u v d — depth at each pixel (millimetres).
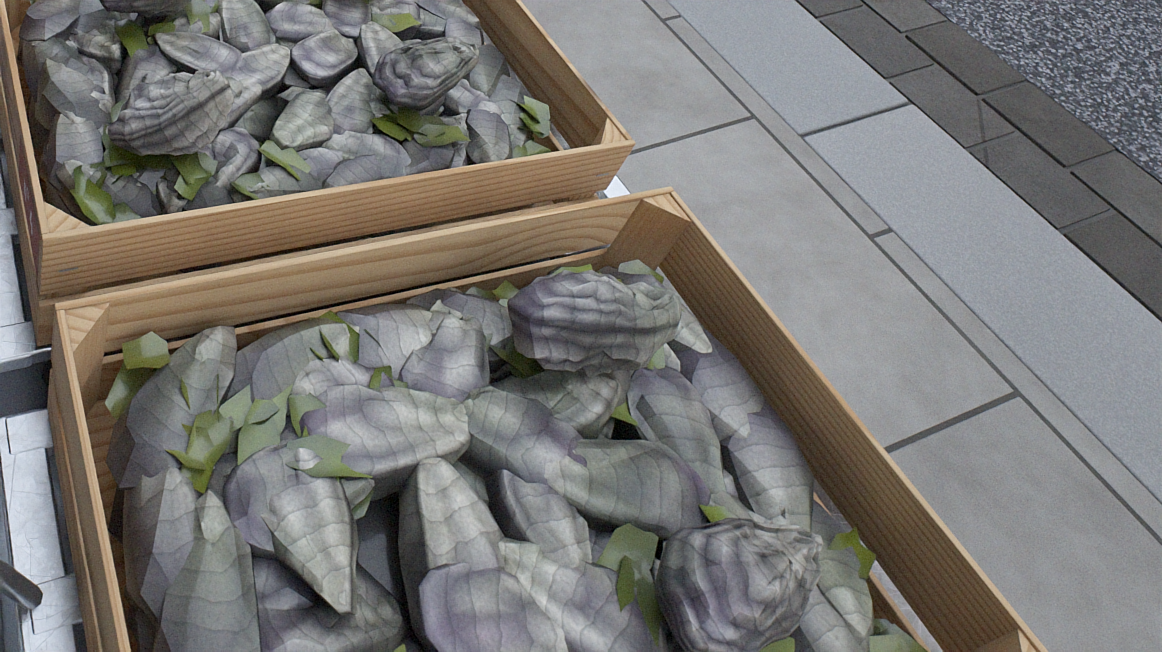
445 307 505
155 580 376
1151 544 1277
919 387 1436
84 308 433
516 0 701
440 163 589
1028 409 1415
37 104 585
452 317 496
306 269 481
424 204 558
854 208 1688
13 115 544
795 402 498
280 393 448
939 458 1355
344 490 413
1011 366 1467
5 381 602
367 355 474
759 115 1853
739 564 373
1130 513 1307
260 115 606
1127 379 1457
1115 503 1316
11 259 557
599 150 589
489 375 476
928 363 1466
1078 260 1620
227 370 446
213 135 537
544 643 377
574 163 589
